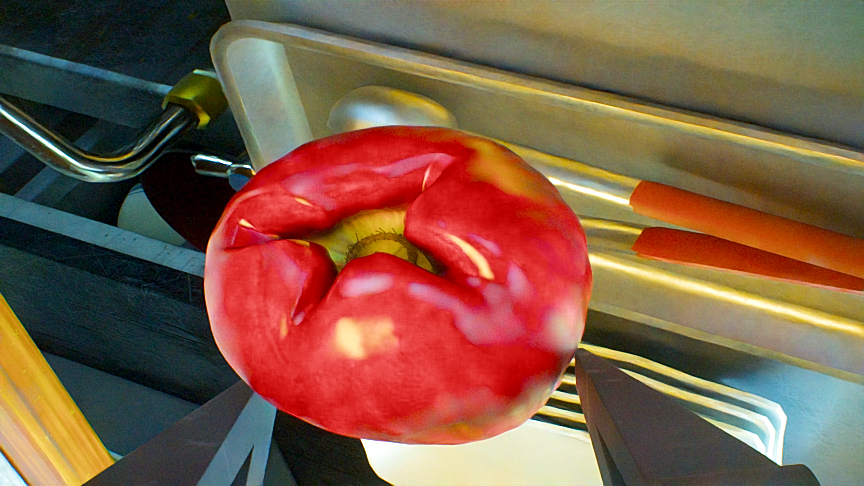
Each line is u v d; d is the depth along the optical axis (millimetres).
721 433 227
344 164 238
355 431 237
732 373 618
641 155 525
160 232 1418
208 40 978
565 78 511
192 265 948
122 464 232
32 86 1018
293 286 228
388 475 702
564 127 532
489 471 675
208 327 923
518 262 226
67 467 558
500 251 225
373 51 516
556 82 510
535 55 509
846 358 547
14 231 968
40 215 999
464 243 225
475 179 233
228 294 236
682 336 612
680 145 511
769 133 463
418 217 229
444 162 238
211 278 242
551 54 504
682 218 510
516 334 227
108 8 1017
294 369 228
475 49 521
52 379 529
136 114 985
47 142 709
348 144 241
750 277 555
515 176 237
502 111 541
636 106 479
